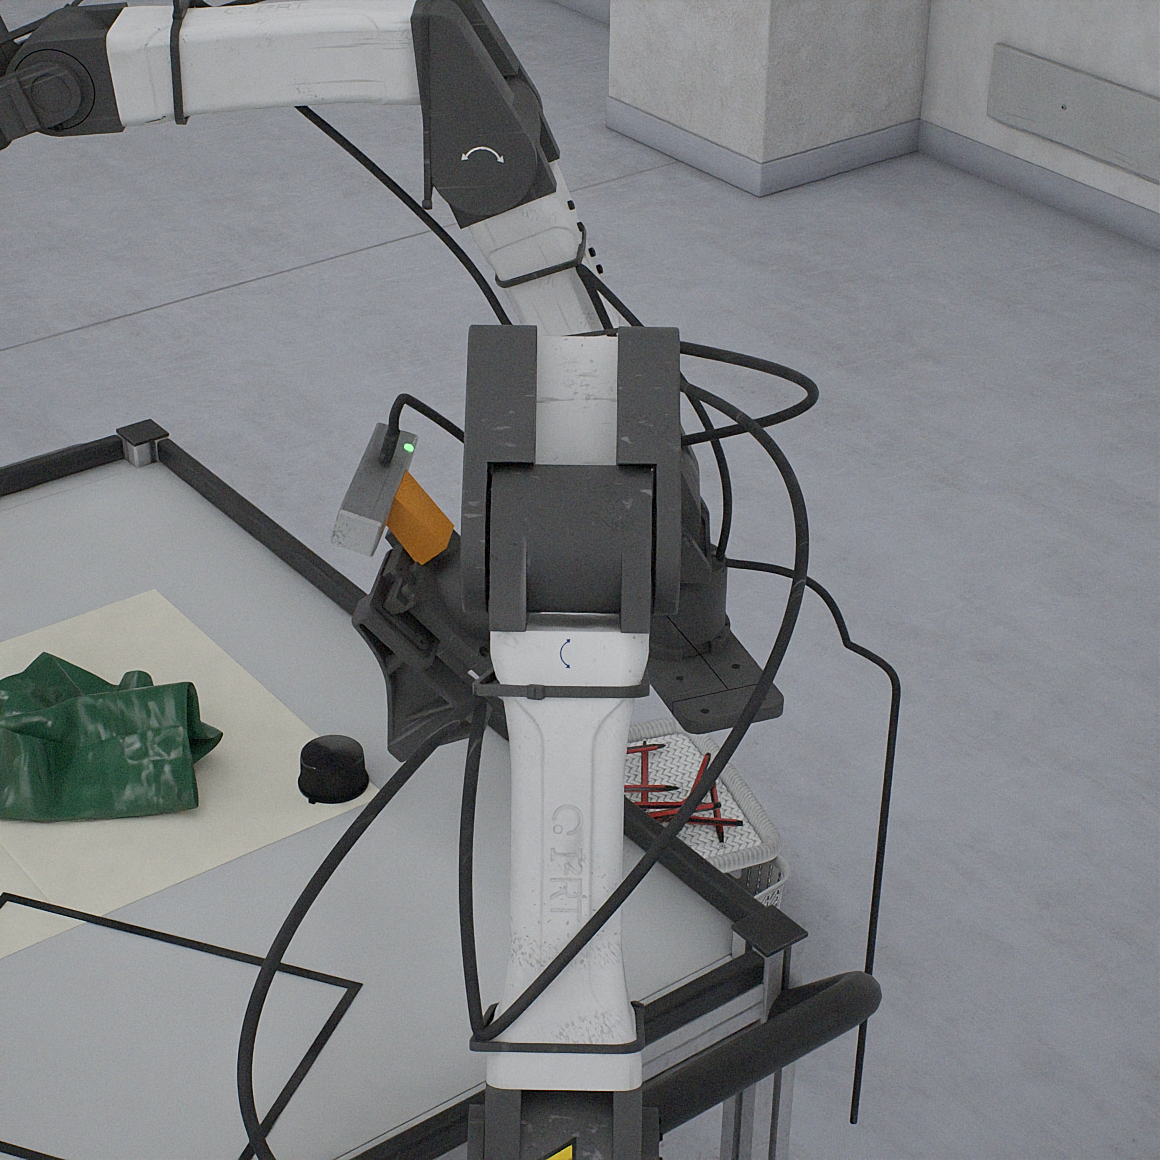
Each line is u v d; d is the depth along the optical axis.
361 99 1.315
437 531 1.260
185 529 1.661
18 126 1.316
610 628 0.938
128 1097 1.165
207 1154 1.131
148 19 1.317
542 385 0.983
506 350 0.955
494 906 1.296
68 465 1.725
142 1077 1.177
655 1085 1.102
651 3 4.697
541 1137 0.951
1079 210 4.516
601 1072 0.947
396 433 1.248
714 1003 1.219
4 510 1.685
